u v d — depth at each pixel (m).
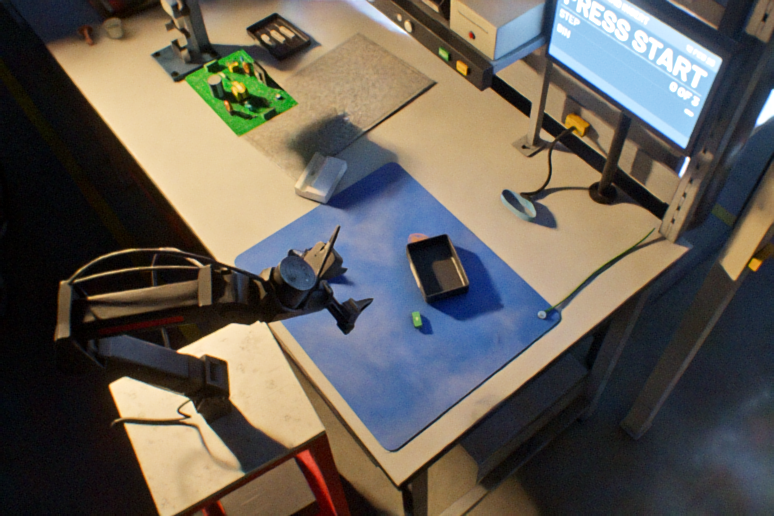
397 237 1.505
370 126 1.686
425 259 1.467
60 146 2.917
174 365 1.237
